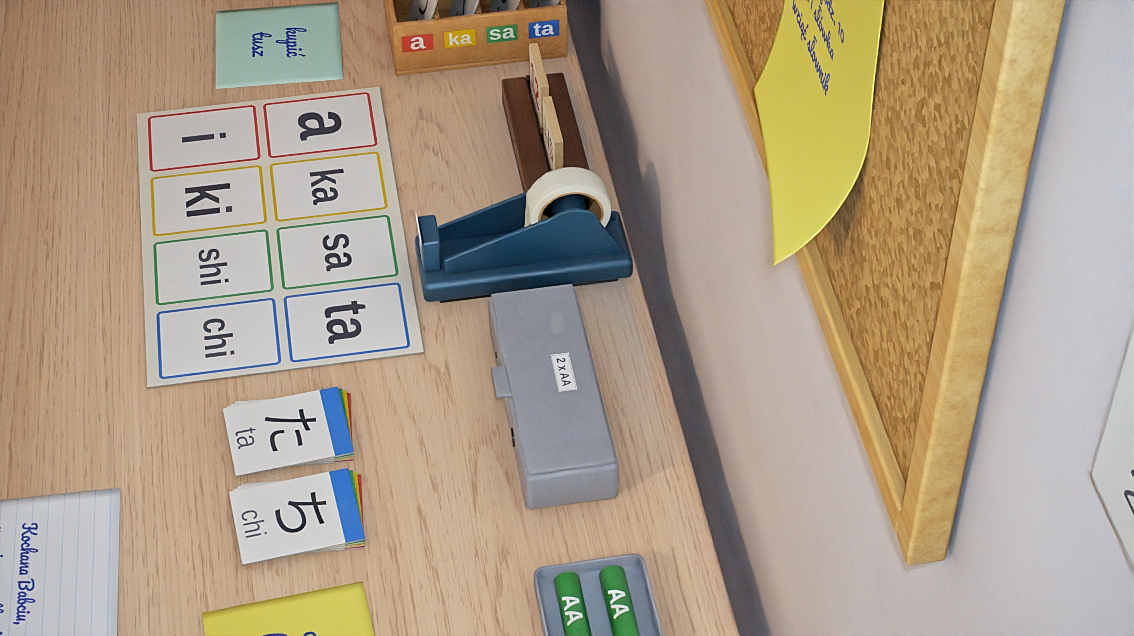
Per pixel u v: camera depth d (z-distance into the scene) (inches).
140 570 44.97
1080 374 23.98
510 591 44.53
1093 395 23.65
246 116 55.56
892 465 30.65
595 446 45.74
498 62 57.11
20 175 54.04
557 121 52.12
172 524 45.86
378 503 46.26
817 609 39.54
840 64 31.01
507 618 44.03
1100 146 22.50
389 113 55.74
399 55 56.33
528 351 47.77
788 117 33.45
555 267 50.54
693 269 48.19
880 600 34.62
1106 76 22.08
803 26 32.90
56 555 45.25
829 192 31.34
